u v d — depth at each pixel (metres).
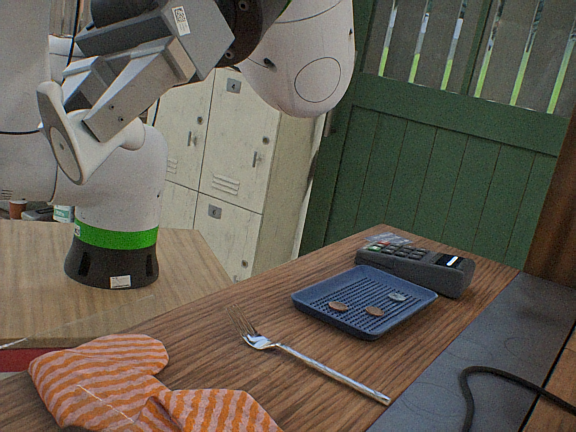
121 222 1.015
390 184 2.382
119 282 1.038
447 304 0.906
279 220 2.485
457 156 2.229
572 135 1.036
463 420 0.628
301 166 2.502
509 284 1.035
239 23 0.403
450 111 2.208
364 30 2.334
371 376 0.676
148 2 0.354
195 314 0.737
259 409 0.531
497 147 2.150
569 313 0.960
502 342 0.818
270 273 0.896
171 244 1.274
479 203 2.212
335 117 2.453
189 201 2.528
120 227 1.017
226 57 0.429
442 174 2.268
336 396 0.627
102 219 1.011
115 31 0.359
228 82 2.338
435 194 2.293
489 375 0.727
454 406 0.650
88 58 0.374
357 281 0.911
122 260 1.037
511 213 2.158
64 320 0.918
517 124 2.095
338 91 0.570
